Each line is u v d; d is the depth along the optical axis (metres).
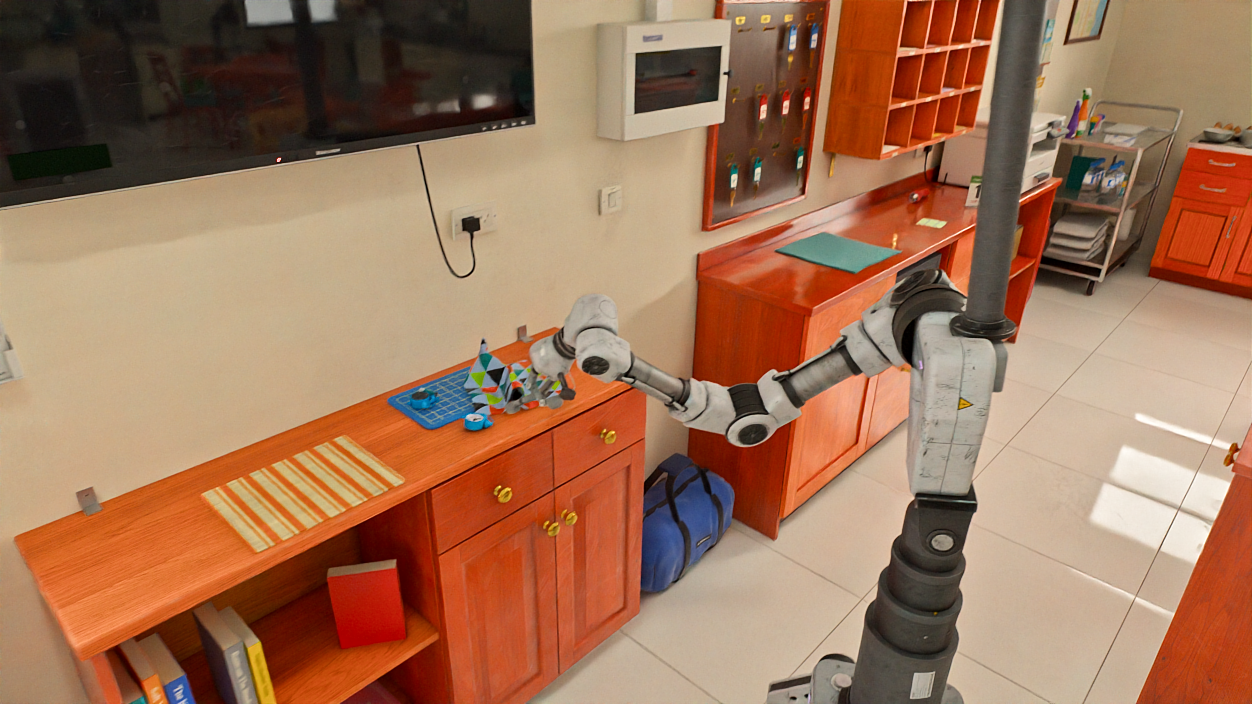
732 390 1.498
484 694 1.792
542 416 1.649
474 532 1.589
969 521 1.240
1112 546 2.613
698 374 2.607
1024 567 2.513
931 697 1.409
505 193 1.809
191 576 1.203
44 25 1.043
